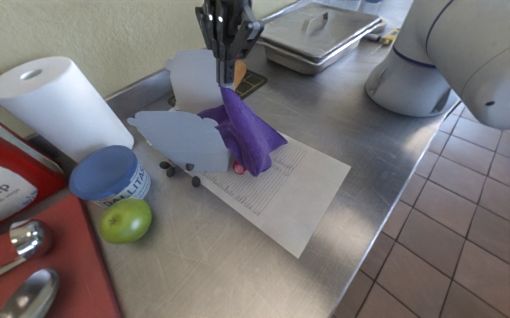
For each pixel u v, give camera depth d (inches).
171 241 13.39
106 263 12.87
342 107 20.09
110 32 17.89
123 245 13.48
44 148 17.93
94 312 10.84
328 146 17.22
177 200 15.22
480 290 36.22
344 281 11.27
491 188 47.49
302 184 15.16
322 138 17.82
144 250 13.17
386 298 36.57
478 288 36.42
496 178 48.85
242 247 12.80
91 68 18.25
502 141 55.28
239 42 9.43
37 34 14.90
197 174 16.50
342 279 11.34
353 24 24.10
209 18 10.24
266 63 26.52
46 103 12.36
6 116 15.95
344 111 19.71
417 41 15.49
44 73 12.84
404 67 17.09
